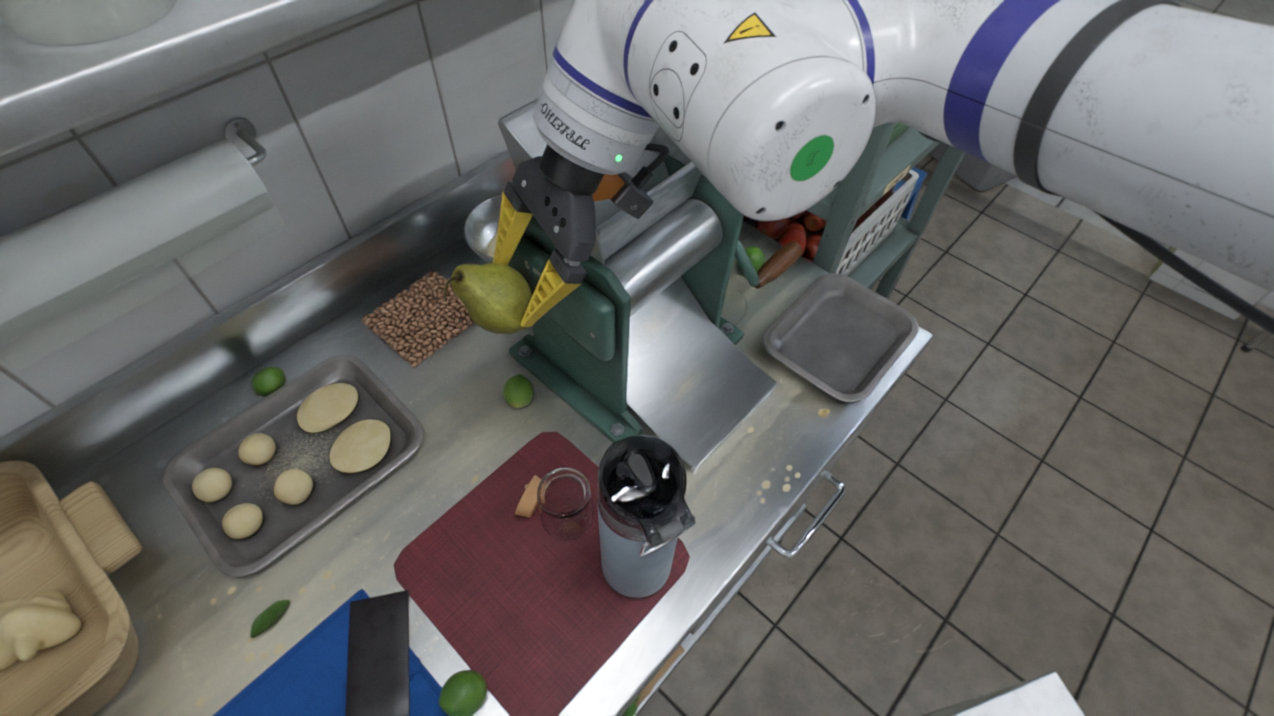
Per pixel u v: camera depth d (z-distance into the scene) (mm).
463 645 686
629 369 836
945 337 2081
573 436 842
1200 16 294
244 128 718
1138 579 1622
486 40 901
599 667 675
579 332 707
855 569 1624
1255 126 259
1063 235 2383
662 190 668
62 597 683
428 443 832
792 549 859
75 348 726
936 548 1660
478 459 820
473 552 746
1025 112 333
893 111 412
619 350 719
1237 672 1497
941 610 1568
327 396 848
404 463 814
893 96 398
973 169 2483
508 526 765
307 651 680
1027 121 333
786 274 1025
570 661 678
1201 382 1993
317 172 824
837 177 384
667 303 876
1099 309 2166
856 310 981
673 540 596
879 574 1617
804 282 1016
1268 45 267
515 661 677
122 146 648
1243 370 2024
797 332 953
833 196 1020
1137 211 308
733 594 1368
